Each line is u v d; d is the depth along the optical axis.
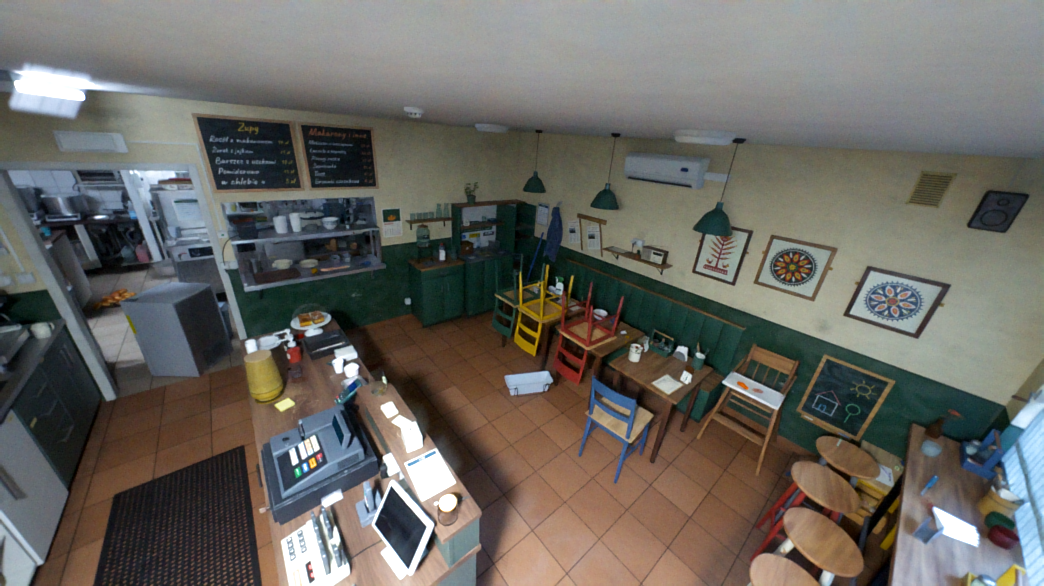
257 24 0.458
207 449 2.771
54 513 2.136
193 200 4.843
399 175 4.157
